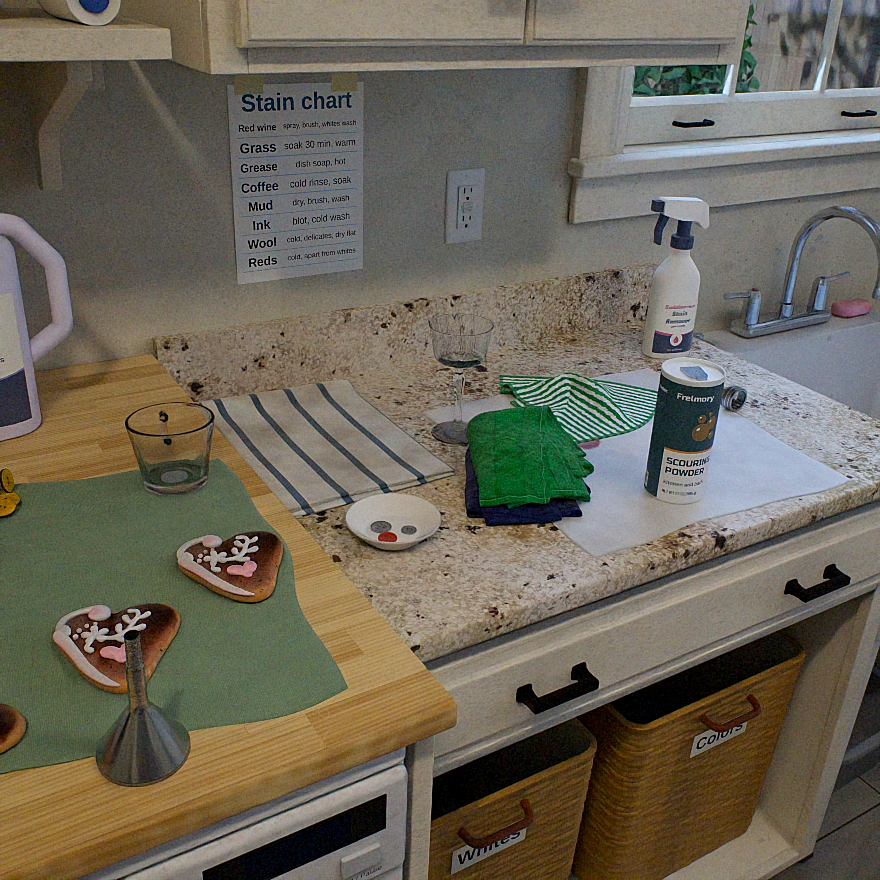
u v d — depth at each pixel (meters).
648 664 1.175
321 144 1.371
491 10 1.048
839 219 2.036
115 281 1.299
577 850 1.604
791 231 1.972
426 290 1.565
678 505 1.194
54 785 0.659
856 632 1.496
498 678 1.036
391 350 1.549
